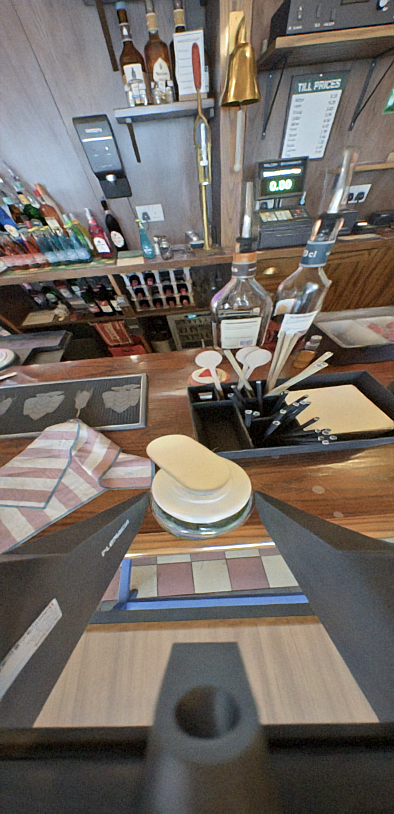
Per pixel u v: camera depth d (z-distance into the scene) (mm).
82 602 58
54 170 1124
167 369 493
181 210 1323
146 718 178
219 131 924
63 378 499
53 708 185
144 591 920
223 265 1472
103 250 1299
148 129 1023
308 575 65
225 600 794
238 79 725
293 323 397
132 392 431
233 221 1209
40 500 302
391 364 449
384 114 1036
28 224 1209
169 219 1362
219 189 1109
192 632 210
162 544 256
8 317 1532
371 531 251
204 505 67
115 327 1669
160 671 194
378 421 268
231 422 369
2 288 1541
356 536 60
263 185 1098
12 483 323
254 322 391
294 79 922
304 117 1019
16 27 783
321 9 701
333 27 730
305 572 66
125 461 330
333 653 194
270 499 94
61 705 186
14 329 1587
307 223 1126
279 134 1069
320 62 885
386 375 427
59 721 180
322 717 172
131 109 893
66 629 52
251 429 308
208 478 55
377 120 1052
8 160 1079
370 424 266
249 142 1086
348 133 1084
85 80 892
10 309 1568
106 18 781
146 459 328
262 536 255
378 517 259
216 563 969
